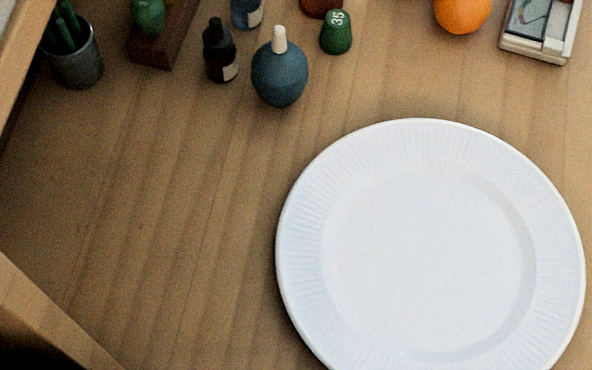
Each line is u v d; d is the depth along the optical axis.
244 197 0.698
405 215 0.683
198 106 0.740
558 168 0.713
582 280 0.642
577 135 0.729
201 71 0.758
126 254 0.673
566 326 0.626
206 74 0.756
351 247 0.669
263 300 0.656
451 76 0.757
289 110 0.739
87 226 0.685
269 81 0.685
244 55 0.767
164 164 0.713
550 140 0.726
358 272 0.659
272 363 0.632
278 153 0.718
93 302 0.654
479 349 0.627
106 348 0.637
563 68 0.762
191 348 0.637
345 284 0.654
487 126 0.732
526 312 0.638
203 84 0.751
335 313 0.637
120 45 0.771
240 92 0.748
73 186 0.702
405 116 0.737
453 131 0.707
